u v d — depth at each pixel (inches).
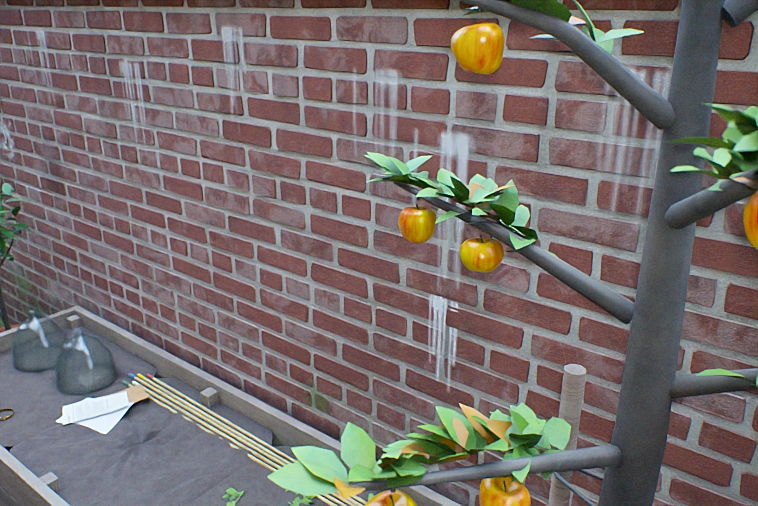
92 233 105.46
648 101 31.83
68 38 93.57
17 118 111.07
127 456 80.45
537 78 51.83
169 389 94.69
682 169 27.05
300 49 66.73
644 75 46.75
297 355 80.94
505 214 39.69
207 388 92.63
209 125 79.08
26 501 74.53
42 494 70.71
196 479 75.91
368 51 61.48
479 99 55.49
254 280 82.16
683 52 31.46
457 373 65.57
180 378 96.65
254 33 70.03
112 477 76.31
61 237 113.28
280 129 71.57
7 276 133.58
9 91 110.10
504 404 63.09
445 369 66.42
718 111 22.13
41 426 86.60
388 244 66.53
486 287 60.59
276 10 67.29
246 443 82.85
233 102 75.26
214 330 90.99
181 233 89.49
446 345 65.58
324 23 63.70
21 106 108.67
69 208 108.06
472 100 55.93
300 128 69.86
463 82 56.14
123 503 72.82
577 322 55.74
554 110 51.79
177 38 78.36
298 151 70.76
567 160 52.16
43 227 116.33
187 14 76.02
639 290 35.92
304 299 77.33
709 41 30.88
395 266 66.72
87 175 101.21
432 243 63.04
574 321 55.89
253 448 82.05
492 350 61.96
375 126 63.25
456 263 61.79
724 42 43.09
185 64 78.74
